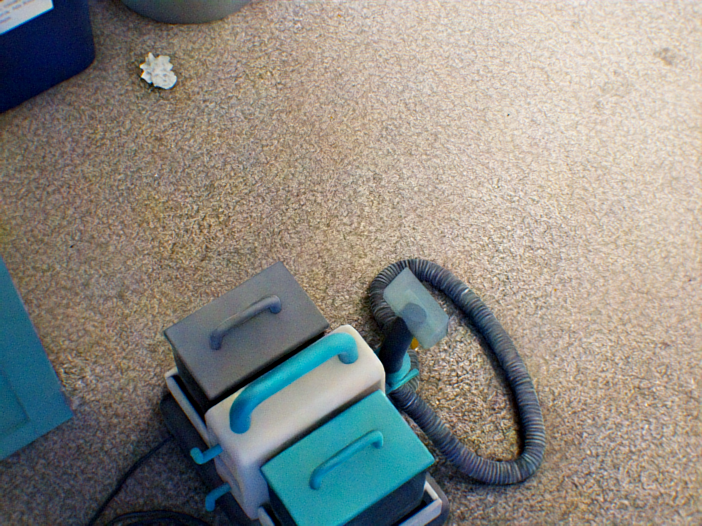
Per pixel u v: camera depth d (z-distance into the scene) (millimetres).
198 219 2143
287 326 1764
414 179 2175
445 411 1985
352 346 1688
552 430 1970
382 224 2136
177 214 2147
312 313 1773
